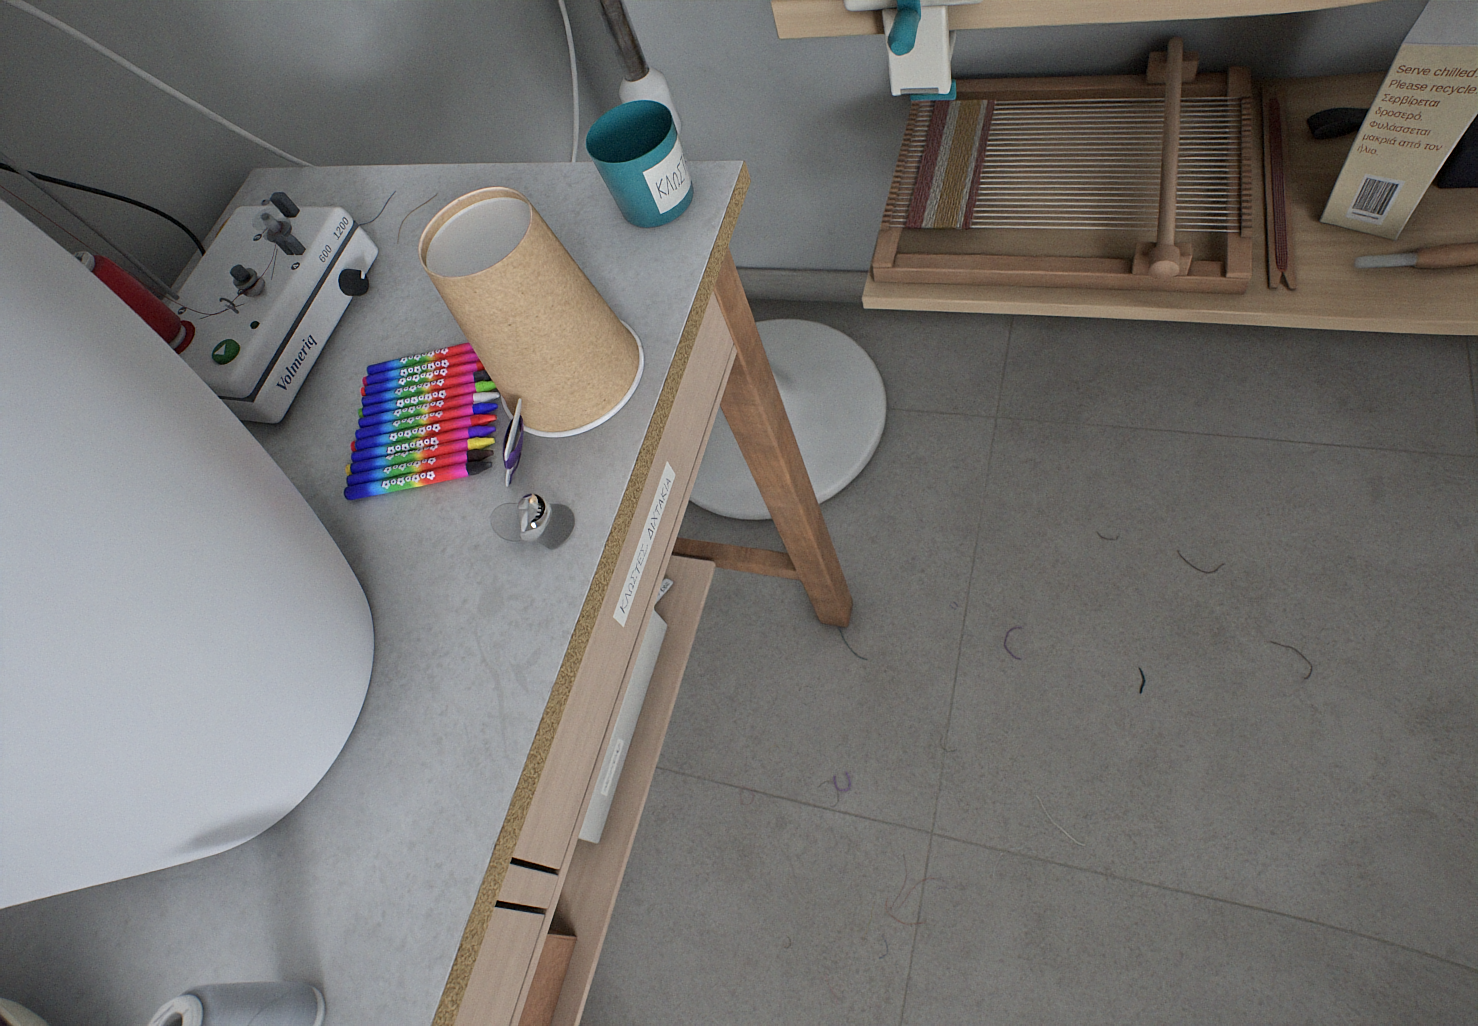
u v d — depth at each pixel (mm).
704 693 1179
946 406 1312
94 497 261
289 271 545
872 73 1075
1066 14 534
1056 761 1034
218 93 687
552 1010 864
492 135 1015
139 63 630
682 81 1158
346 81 805
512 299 414
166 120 651
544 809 464
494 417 502
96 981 396
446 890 379
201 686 310
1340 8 875
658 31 1100
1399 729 965
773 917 1023
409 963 367
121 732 285
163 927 401
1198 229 872
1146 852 966
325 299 563
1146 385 1250
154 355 309
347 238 576
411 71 881
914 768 1068
